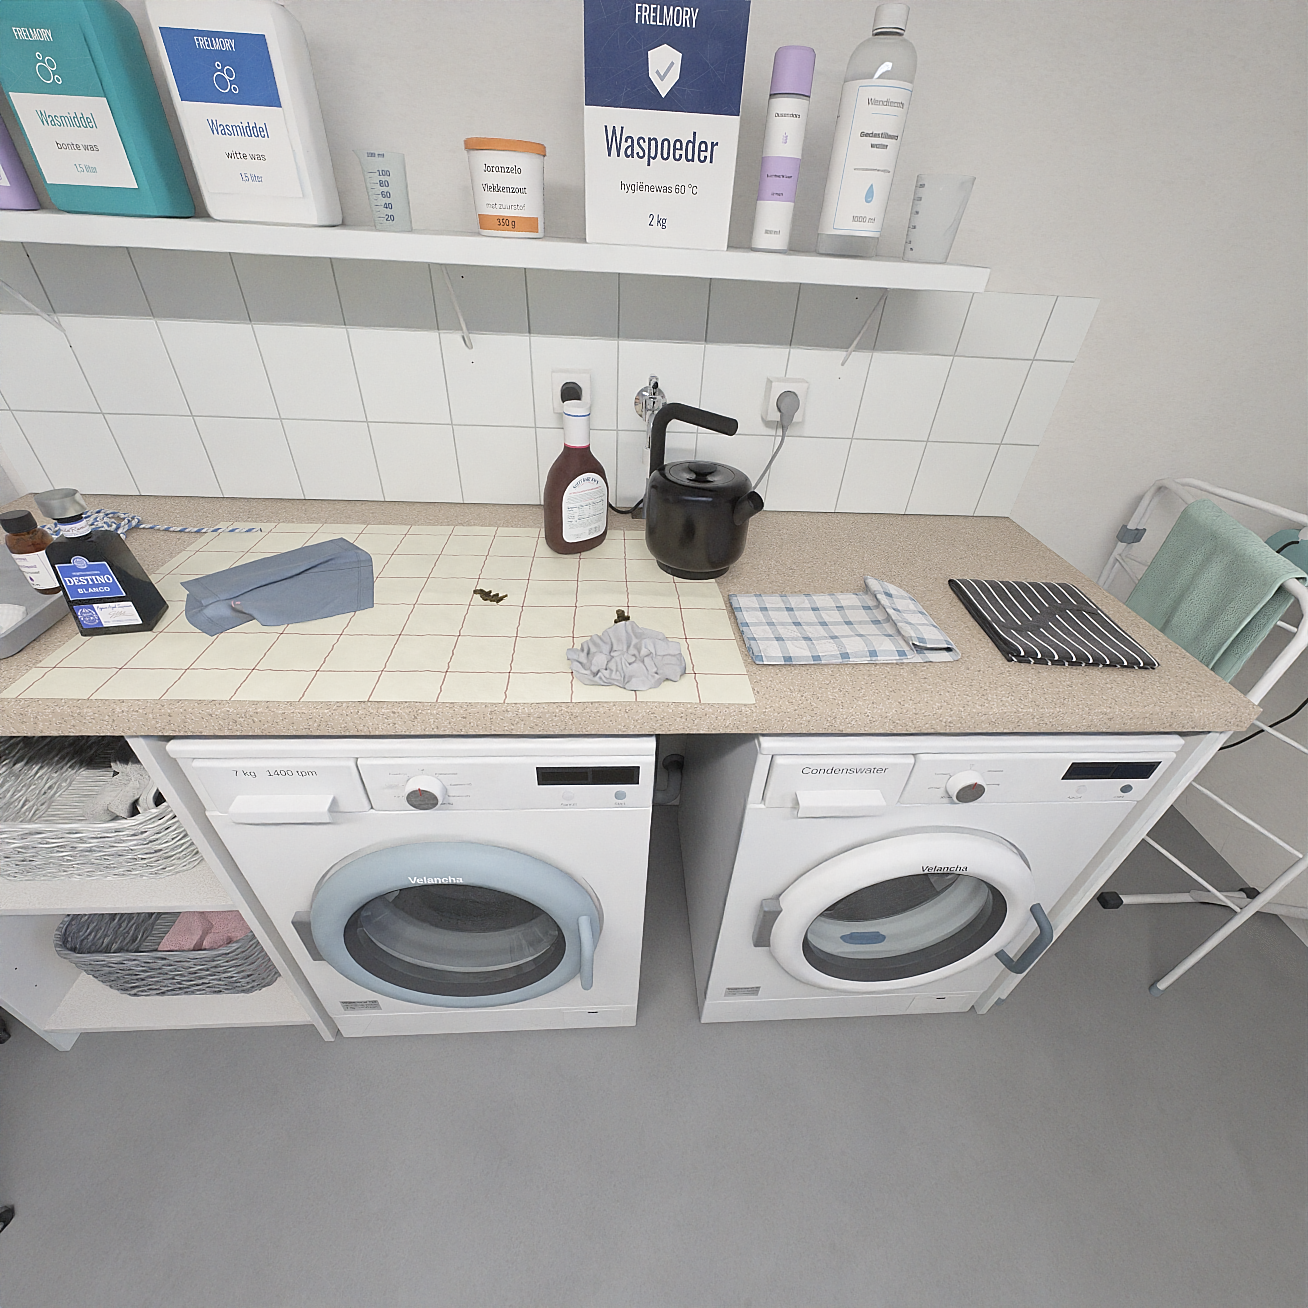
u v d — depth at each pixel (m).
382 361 1.014
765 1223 1.027
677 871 1.578
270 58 0.663
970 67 0.843
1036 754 0.816
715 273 0.786
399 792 0.781
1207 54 0.848
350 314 0.971
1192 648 0.934
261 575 0.882
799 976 1.061
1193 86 0.868
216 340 0.981
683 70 0.698
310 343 0.992
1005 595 0.955
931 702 0.742
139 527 1.016
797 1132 1.133
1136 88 0.866
